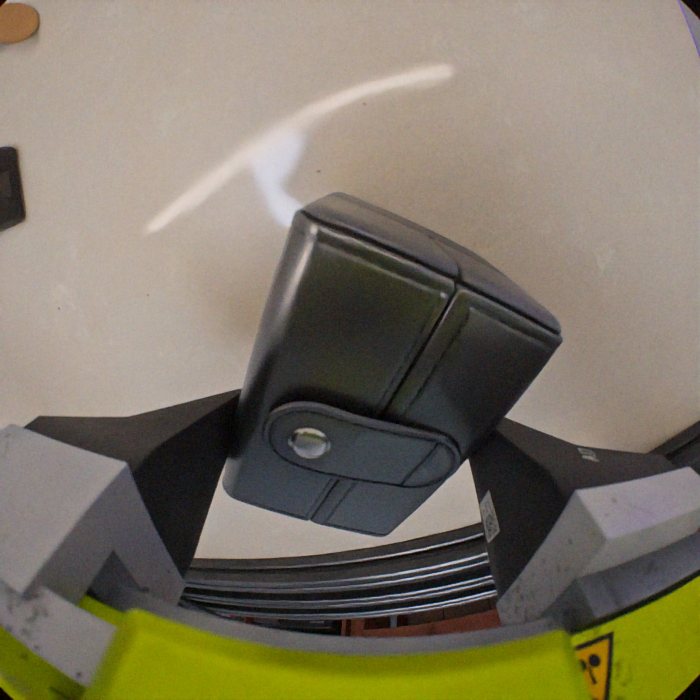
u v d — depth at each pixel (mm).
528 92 83
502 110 88
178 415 69
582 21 60
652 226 100
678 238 99
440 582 237
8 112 79
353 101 92
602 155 89
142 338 147
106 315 141
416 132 96
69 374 166
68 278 130
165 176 107
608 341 132
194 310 137
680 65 54
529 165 97
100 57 75
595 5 53
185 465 62
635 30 54
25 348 158
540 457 55
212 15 72
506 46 74
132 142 98
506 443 67
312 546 248
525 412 158
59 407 185
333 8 72
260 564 266
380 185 107
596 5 53
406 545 230
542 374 145
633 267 111
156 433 57
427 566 206
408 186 107
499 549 60
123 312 140
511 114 88
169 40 76
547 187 101
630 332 129
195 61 82
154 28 72
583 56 69
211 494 75
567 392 150
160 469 52
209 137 99
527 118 88
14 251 121
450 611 1121
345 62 84
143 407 173
